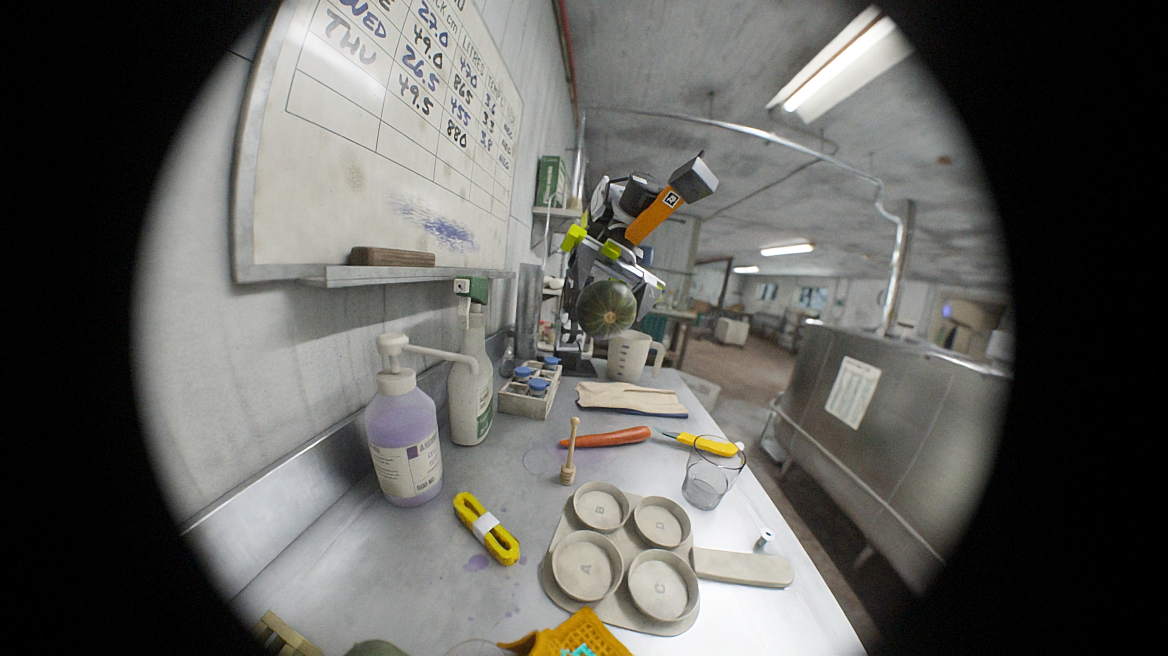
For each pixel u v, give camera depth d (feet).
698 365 12.429
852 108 2.197
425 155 0.943
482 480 0.975
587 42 2.549
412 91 0.746
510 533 0.704
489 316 2.121
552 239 4.220
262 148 0.346
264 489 0.429
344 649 0.287
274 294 0.500
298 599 0.341
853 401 2.776
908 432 1.827
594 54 2.765
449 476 0.959
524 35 1.523
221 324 0.362
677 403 1.874
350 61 0.463
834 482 2.754
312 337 0.641
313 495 0.592
